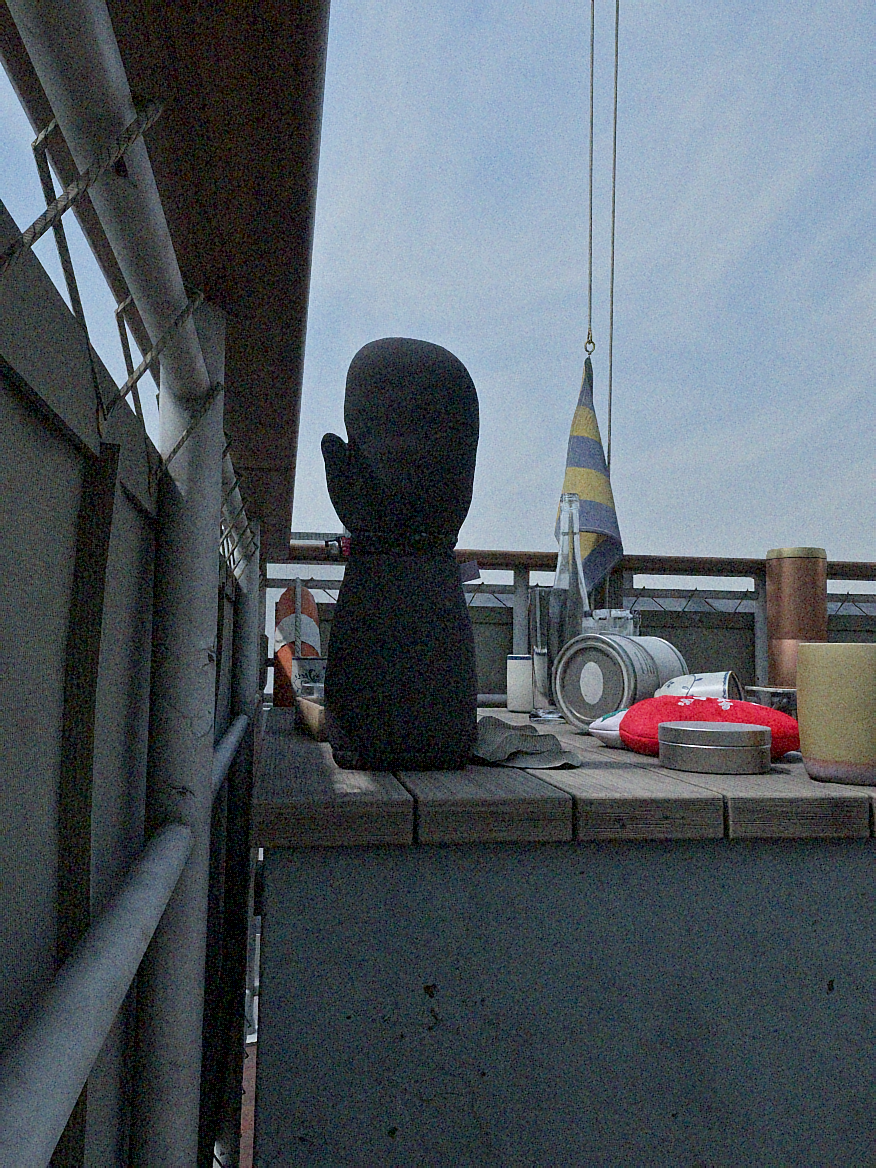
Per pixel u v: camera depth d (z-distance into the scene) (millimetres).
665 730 743
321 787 612
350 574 716
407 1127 578
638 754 847
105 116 263
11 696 300
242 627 1435
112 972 293
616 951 607
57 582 350
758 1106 616
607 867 610
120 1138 541
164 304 400
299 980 573
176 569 540
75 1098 229
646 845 615
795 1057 622
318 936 577
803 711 697
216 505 557
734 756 711
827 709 675
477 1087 587
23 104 368
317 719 920
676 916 615
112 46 245
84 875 366
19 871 311
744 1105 614
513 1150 588
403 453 710
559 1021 598
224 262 499
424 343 729
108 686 455
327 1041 574
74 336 329
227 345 634
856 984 633
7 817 297
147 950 528
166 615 539
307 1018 573
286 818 564
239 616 1437
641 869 614
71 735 368
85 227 466
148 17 311
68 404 322
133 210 317
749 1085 616
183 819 531
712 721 824
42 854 341
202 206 438
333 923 579
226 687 1391
